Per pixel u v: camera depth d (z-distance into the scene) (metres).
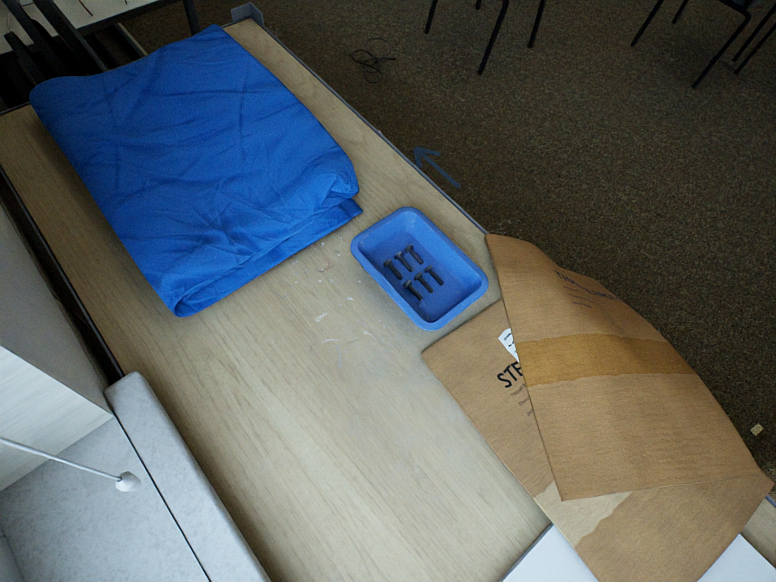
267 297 0.532
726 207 2.275
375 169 0.633
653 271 2.068
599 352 0.509
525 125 2.455
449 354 0.509
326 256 0.563
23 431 0.356
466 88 2.563
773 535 0.447
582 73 2.693
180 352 0.495
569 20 2.937
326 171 0.555
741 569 0.420
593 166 2.347
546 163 2.335
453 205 0.612
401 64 2.624
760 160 2.447
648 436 0.463
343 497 0.439
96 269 0.535
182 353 0.495
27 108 0.646
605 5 3.044
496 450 0.462
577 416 0.473
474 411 0.481
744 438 1.736
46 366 0.339
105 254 0.545
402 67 2.613
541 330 0.521
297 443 0.459
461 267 0.544
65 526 0.384
